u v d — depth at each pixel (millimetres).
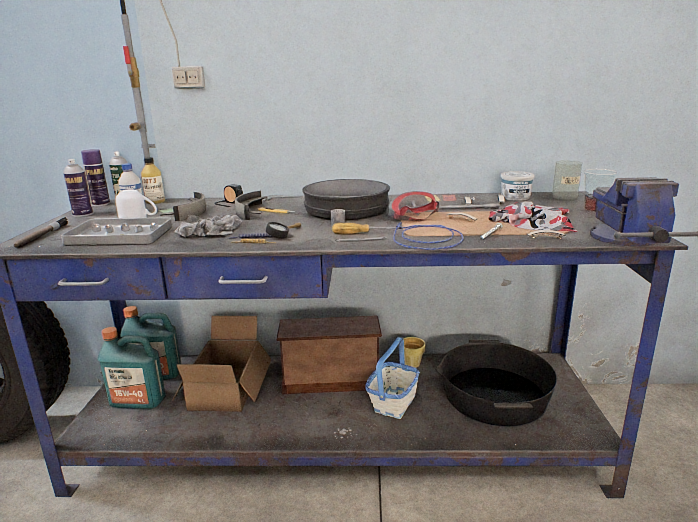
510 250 1340
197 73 1798
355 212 1609
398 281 2090
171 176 1965
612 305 2101
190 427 1746
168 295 1438
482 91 1828
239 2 1750
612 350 2173
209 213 1752
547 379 1857
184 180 1969
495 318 2136
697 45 1757
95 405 1876
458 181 1942
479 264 1381
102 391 1959
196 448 1646
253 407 1842
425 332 2168
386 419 1761
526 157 1904
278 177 1955
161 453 1635
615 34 1752
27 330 1770
